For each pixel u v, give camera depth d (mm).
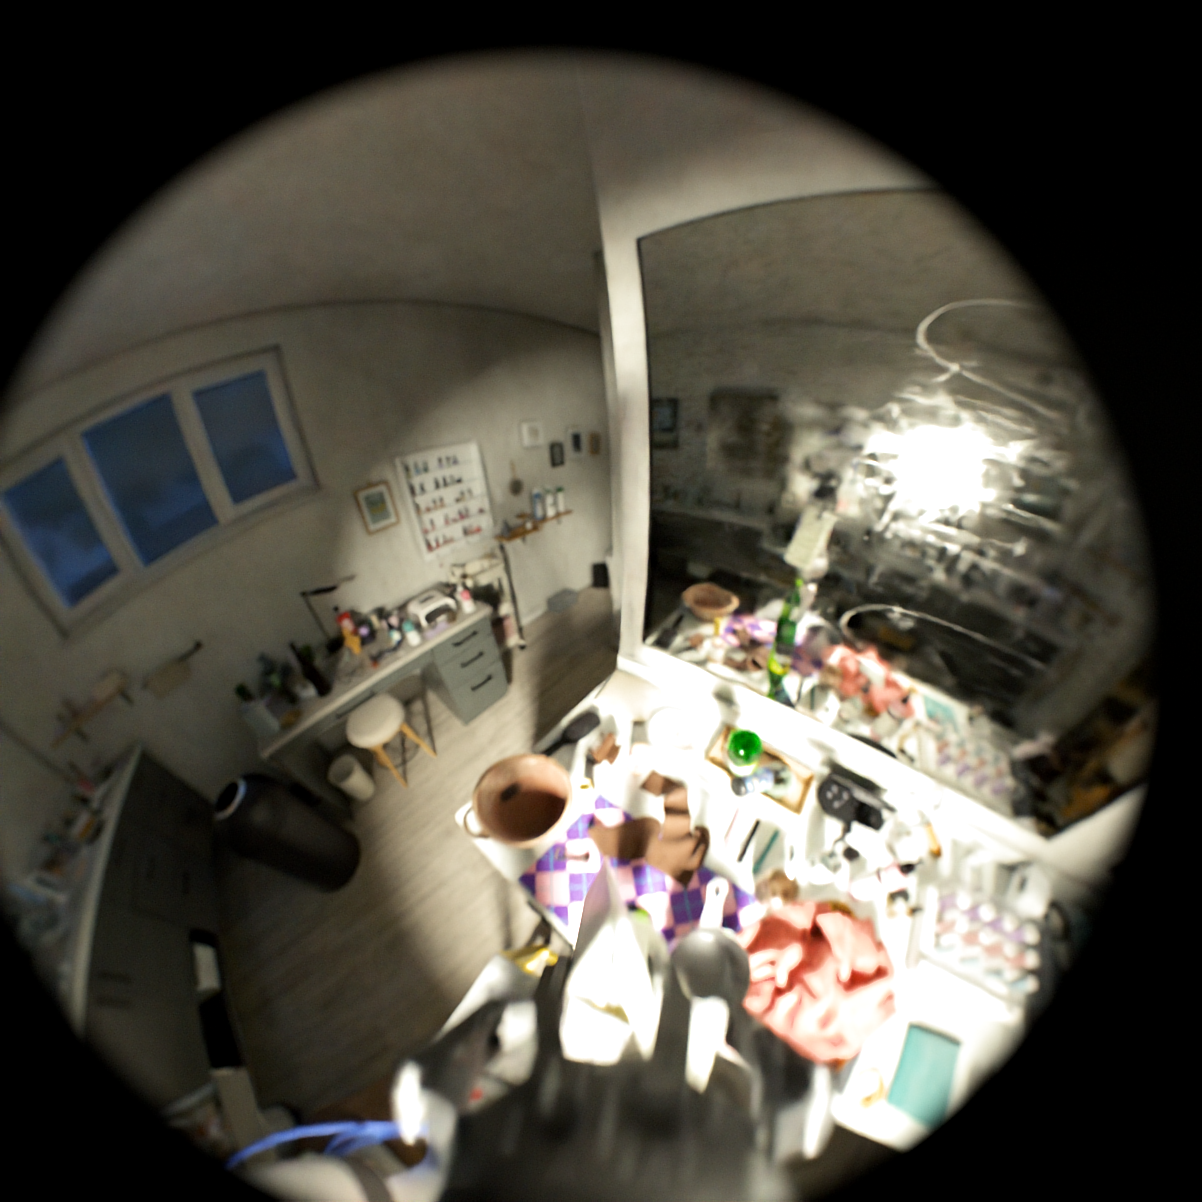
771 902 332
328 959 792
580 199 422
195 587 889
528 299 1214
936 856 282
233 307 431
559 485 2397
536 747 738
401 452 1420
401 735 1886
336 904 1011
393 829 1358
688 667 739
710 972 305
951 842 287
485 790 592
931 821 333
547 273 937
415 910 1029
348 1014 614
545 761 618
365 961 816
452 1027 58
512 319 1391
